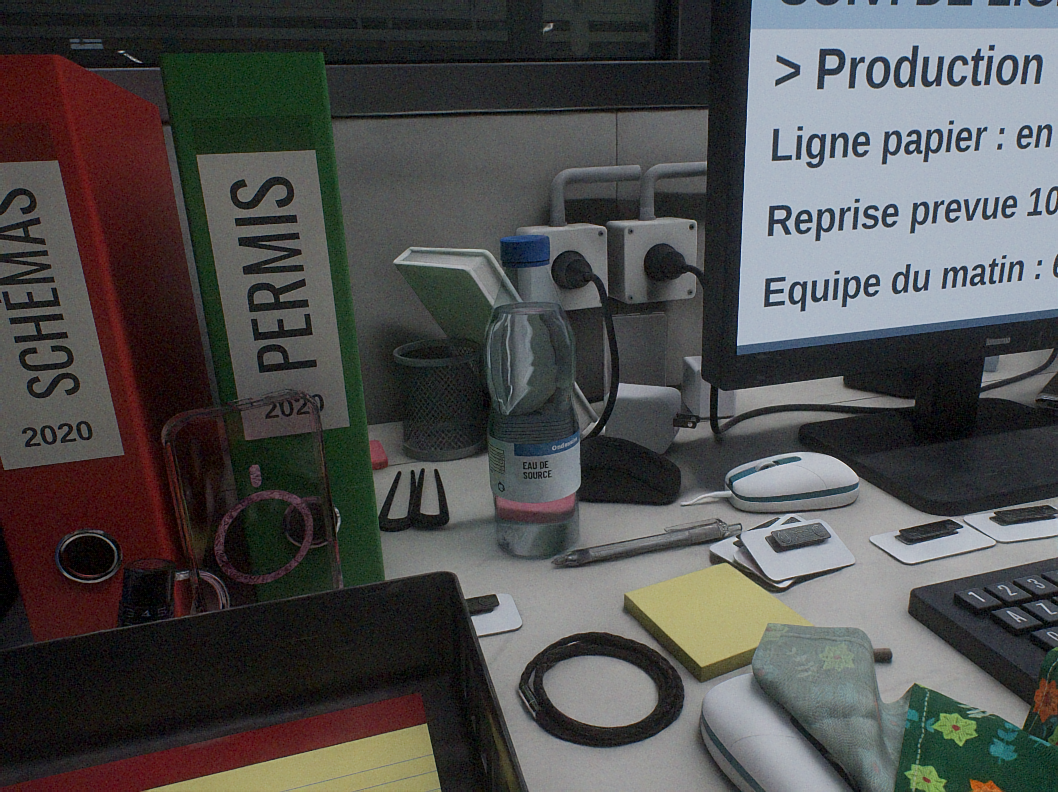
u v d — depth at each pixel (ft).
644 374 2.462
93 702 1.110
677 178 2.552
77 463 1.286
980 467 1.912
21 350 1.213
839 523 1.741
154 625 1.107
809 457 1.853
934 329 1.898
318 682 1.198
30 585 1.324
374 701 1.210
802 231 1.719
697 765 1.070
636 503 1.889
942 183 1.781
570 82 2.415
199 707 1.155
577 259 2.317
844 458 2.034
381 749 1.075
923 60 1.676
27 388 1.232
